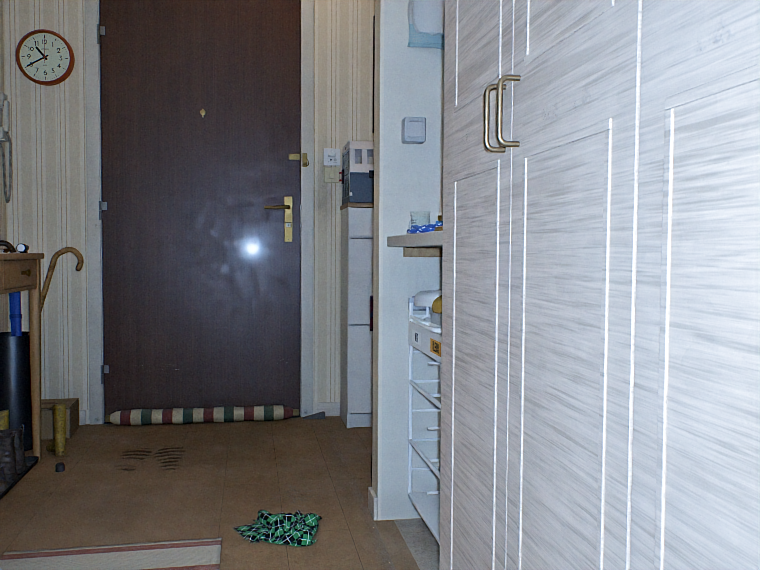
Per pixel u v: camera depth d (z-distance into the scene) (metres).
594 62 0.827
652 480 0.710
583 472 0.857
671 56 0.676
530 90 1.016
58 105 3.373
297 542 2.039
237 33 3.504
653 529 0.708
